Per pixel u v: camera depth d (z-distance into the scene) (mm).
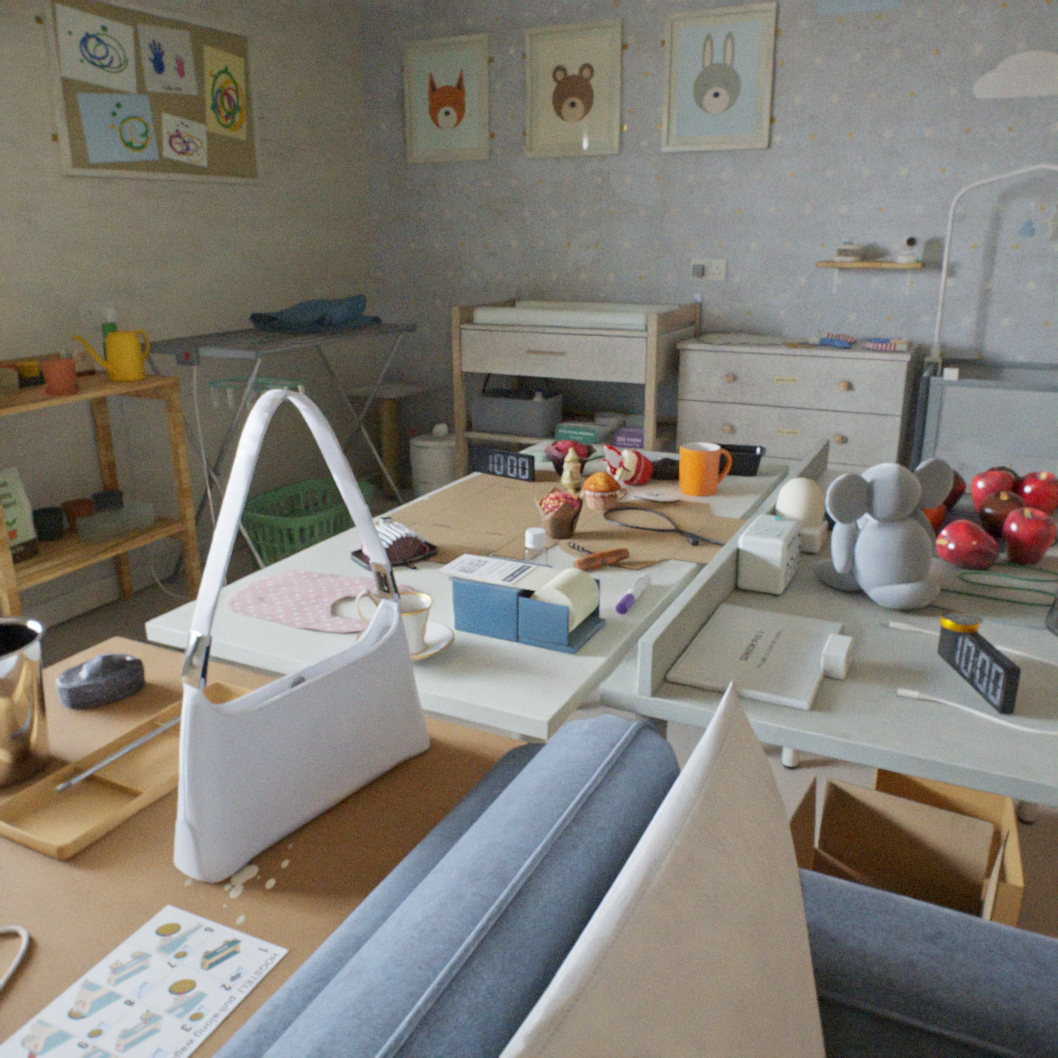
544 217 4029
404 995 522
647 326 3456
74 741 999
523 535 1655
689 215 3752
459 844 670
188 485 3093
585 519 1743
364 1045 490
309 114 3959
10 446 2933
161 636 1295
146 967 689
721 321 3811
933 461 1318
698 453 1864
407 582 1446
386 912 658
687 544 1602
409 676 948
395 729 933
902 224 3417
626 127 3768
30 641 956
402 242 4375
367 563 1521
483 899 598
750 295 3731
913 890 1552
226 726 773
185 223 3441
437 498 1887
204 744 760
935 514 1569
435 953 553
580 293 4050
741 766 701
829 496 1295
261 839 806
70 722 1038
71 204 3012
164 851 820
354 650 922
